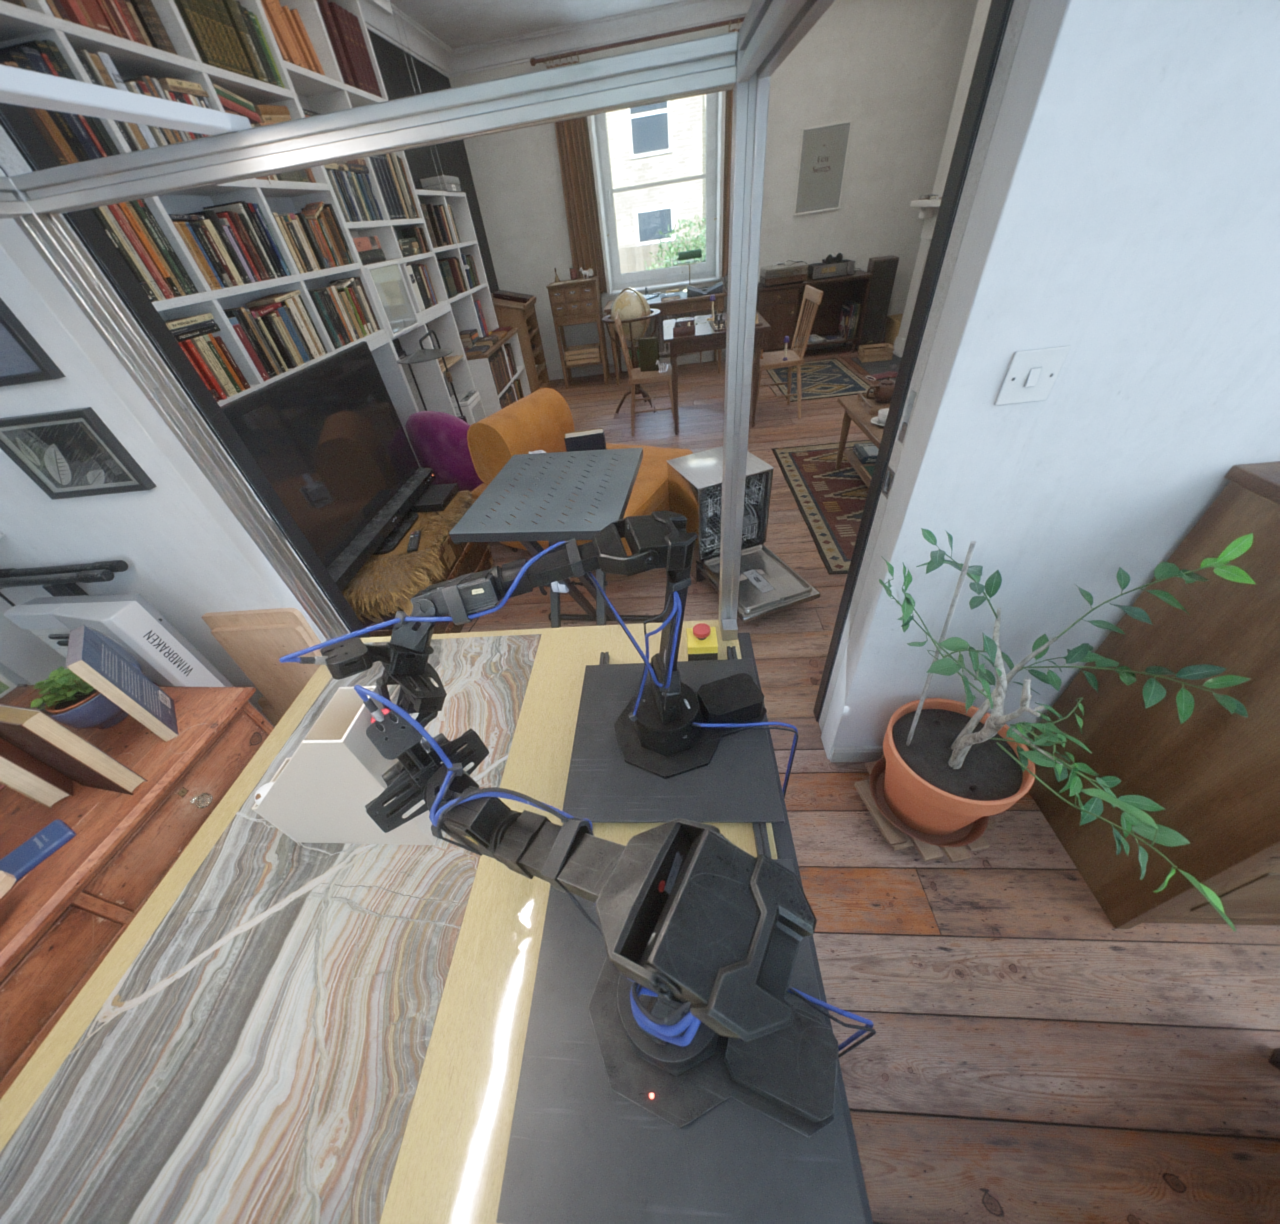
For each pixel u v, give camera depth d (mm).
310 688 1183
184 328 1658
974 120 732
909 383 978
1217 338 770
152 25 1604
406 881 795
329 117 605
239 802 954
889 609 1185
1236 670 910
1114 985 1121
